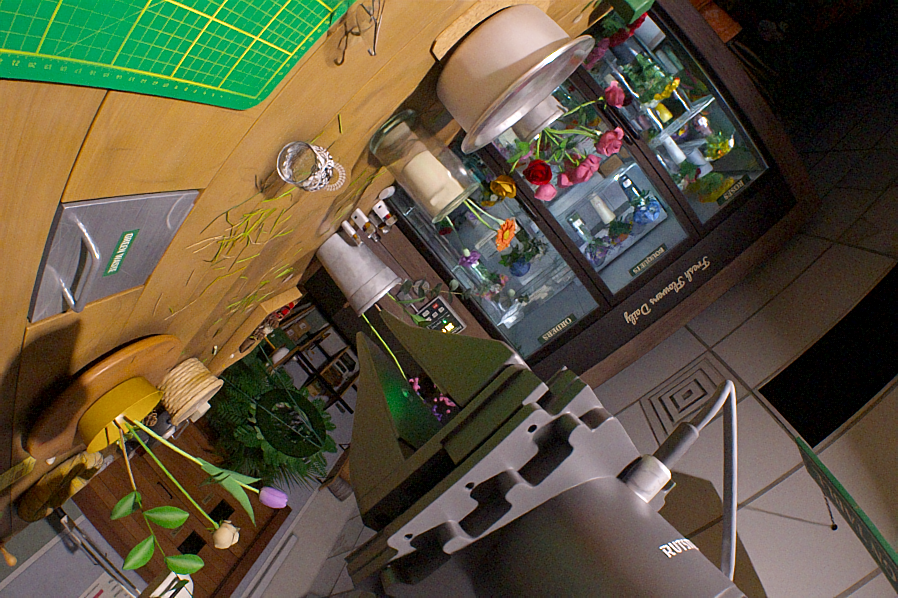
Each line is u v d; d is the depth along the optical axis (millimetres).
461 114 554
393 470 99
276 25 247
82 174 213
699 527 1381
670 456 100
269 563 3107
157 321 541
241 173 406
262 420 2678
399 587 84
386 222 1056
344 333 5786
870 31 2804
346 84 409
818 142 3022
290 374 4672
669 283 2428
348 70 385
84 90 165
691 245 2341
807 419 1328
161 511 455
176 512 470
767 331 1993
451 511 88
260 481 3658
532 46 462
